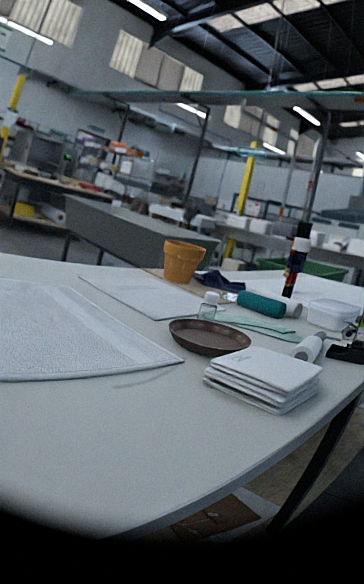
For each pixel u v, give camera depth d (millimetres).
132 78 12391
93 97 10041
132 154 7889
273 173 11904
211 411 435
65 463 251
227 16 11826
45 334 565
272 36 12533
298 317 1060
